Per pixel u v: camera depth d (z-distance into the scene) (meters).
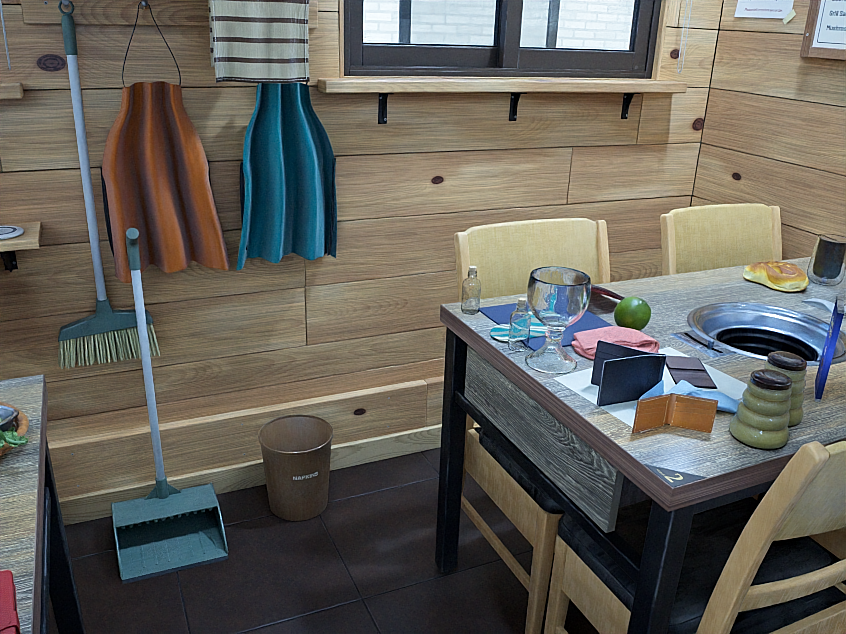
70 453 1.928
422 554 1.935
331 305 2.127
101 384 1.932
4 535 0.859
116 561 1.861
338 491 2.180
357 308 2.165
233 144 1.851
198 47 1.735
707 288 1.784
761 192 2.273
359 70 1.937
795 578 1.078
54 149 1.686
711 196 2.463
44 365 1.853
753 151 2.280
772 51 2.164
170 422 2.048
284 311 2.073
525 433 1.363
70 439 1.945
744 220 2.101
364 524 2.042
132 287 1.875
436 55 2.052
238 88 1.807
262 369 2.110
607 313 1.604
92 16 1.604
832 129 2.021
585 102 2.231
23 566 0.812
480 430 1.806
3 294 1.752
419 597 1.789
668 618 1.122
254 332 2.059
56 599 1.355
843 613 1.268
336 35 1.857
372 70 1.951
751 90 2.254
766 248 2.126
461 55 2.083
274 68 1.549
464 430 1.716
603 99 2.254
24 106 1.629
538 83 2.063
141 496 2.044
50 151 1.684
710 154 2.442
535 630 1.627
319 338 2.149
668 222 1.958
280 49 1.535
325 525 2.032
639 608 1.124
